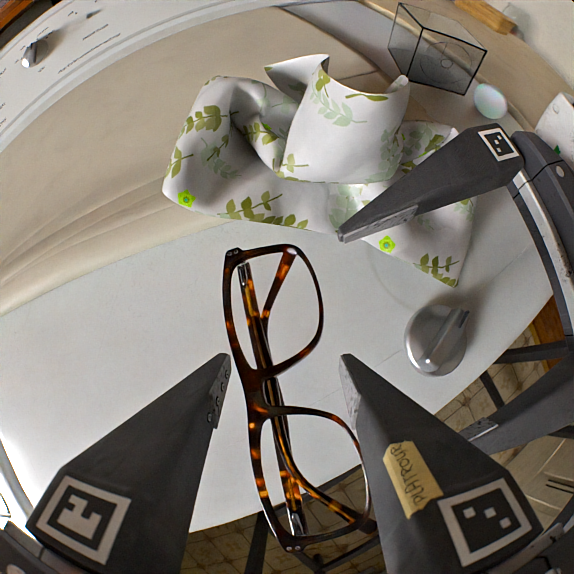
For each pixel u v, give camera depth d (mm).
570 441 645
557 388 80
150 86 214
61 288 181
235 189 161
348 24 262
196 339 172
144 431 62
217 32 235
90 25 186
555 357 493
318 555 829
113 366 168
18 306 166
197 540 870
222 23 243
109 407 161
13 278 155
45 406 159
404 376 166
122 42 236
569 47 184
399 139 129
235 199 159
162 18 236
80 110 213
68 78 231
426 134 142
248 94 144
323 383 165
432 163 108
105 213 169
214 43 228
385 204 113
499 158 98
